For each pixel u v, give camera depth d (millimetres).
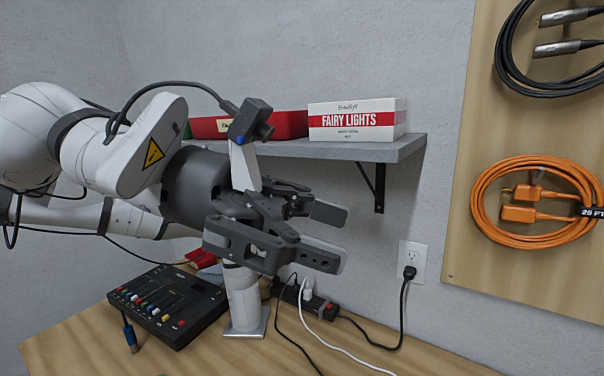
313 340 704
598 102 387
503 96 446
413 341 680
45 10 917
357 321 758
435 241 604
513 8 409
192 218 214
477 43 445
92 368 661
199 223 216
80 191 1060
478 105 469
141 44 1048
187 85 210
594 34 372
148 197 214
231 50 788
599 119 392
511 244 465
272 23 682
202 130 682
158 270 988
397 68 545
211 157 223
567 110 407
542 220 464
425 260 626
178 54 934
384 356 644
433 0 478
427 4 484
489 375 583
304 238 191
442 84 508
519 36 414
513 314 553
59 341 751
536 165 422
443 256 584
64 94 245
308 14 620
